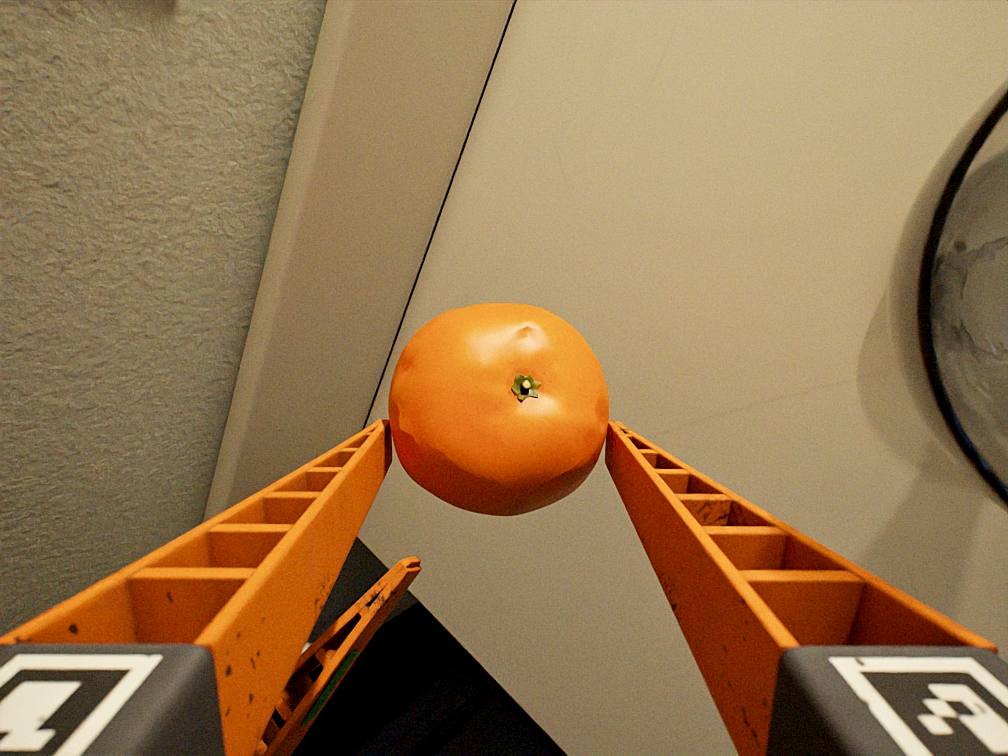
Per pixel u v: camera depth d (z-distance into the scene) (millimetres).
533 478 155
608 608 277
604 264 258
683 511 109
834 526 217
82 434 239
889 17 190
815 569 94
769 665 71
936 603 201
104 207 199
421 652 1674
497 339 160
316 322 281
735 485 236
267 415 290
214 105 208
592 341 266
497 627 319
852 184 201
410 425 156
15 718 57
